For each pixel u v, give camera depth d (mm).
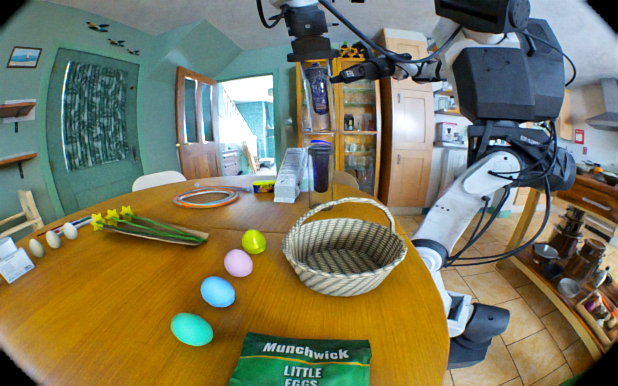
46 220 601
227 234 440
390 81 1587
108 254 300
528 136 254
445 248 449
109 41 718
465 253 1230
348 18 1230
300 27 299
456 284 920
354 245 355
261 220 523
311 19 280
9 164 328
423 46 1363
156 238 354
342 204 637
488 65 223
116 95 1049
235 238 422
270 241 412
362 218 521
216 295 201
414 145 1762
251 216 551
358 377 99
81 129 832
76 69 596
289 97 2147
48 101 503
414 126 1704
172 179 1267
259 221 517
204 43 1401
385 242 309
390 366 117
